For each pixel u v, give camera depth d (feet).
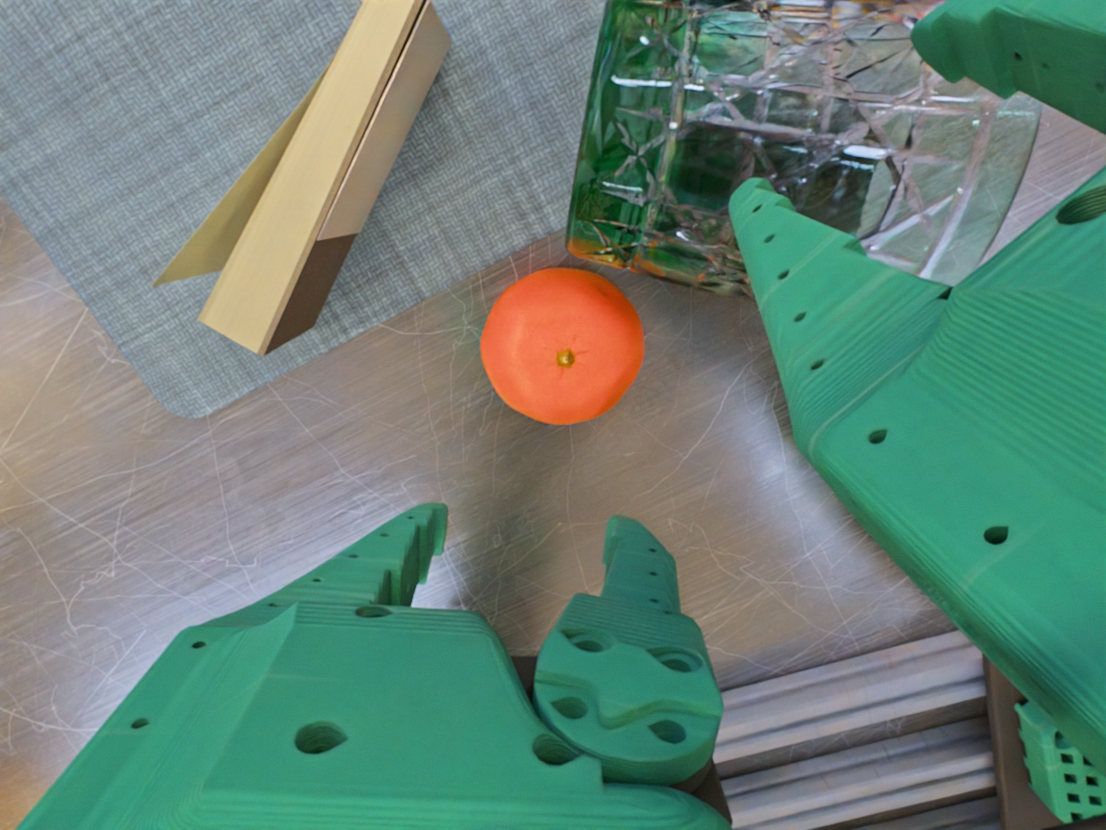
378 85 0.545
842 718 0.903
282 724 0.194
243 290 0.599
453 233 0.733
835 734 0.999
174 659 0.252
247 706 0.199
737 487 0.855
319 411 0.806
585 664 0.231
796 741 0.912
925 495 0.165
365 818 0.171
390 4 0.526
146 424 0.805
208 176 0.707
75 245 0.727
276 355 0.774
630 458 0.837
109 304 0.749
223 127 0.691
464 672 0.222
